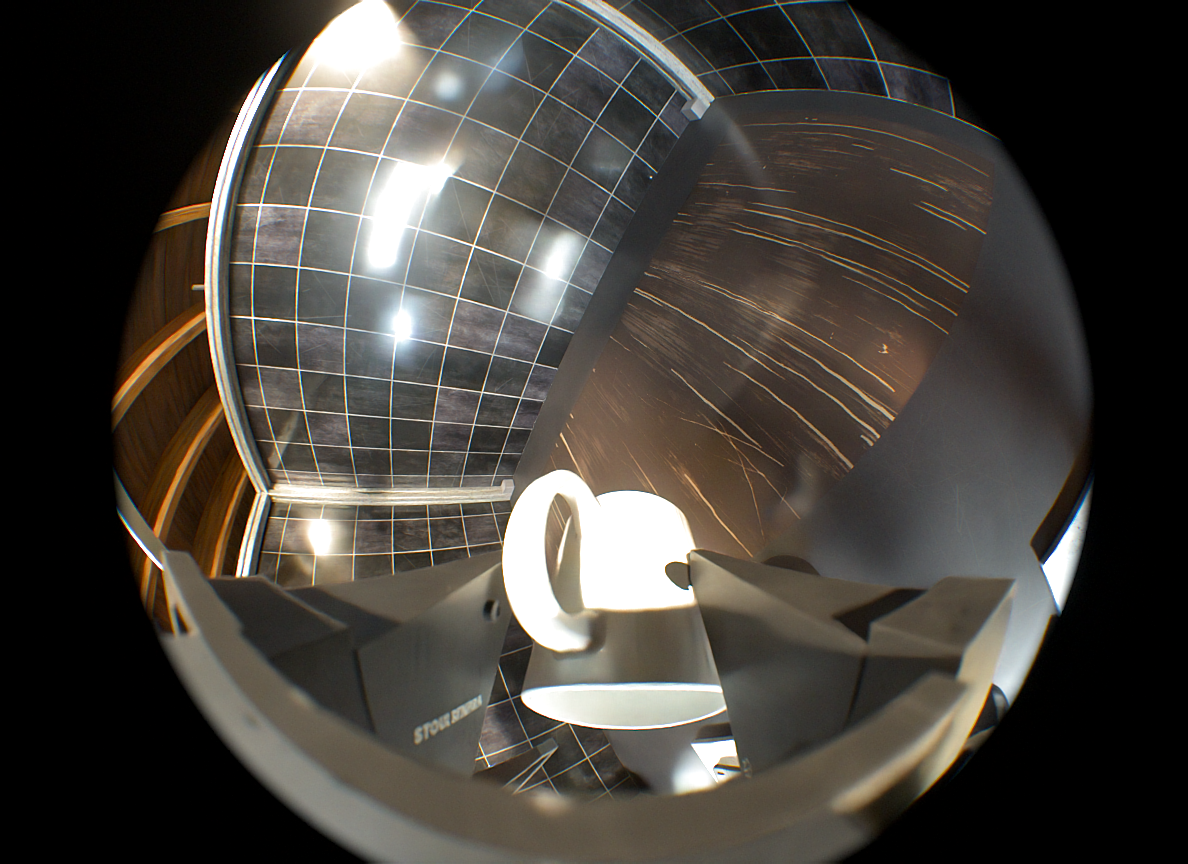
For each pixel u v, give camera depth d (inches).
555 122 12.08
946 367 5.18
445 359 21.05
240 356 9.73
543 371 26.98
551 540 26.11
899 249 5.98
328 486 21.62
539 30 5.77
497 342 22.49
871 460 7.60
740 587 2.07
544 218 17.15
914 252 5.46
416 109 7.57
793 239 9.88
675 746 11.52
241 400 11.15
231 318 7.79
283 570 13.42
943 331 5.10
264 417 13.58
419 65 5.04
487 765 11.06
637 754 13.71
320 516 19.84
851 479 8.17
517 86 9.10
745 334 12.21
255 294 8.55
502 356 23.65
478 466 31.43
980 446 4.01
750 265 11.87
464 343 21.02
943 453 5.29
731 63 7.37
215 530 14.48
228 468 21.80
